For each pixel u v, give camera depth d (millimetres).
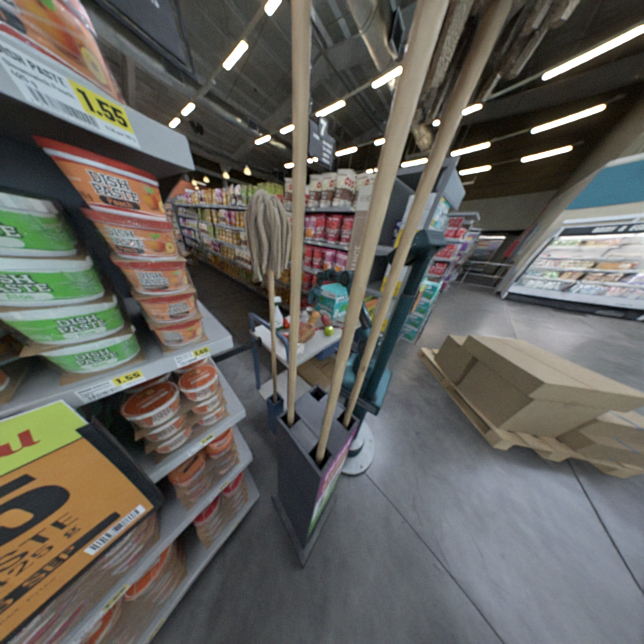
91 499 360
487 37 247
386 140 196
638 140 4699
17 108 243
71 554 384
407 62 174
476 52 252
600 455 1456
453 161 1176
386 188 210
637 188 4742
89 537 392
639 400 1272
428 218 1328
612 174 4838
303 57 243
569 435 1487
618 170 4799
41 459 289
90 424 300
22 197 240
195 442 542
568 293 5066
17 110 250
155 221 300
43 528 333
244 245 3800
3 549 315
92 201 276
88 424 298
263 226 563
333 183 1994
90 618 553
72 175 262
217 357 932
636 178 4727
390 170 202
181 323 382
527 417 1420
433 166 295
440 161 292
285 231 599
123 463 362
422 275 539
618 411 1334
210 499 713
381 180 208
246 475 1057
